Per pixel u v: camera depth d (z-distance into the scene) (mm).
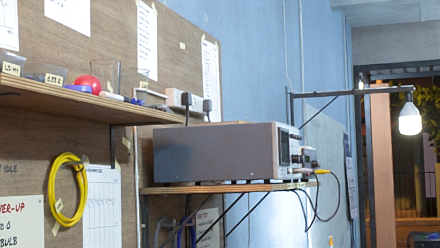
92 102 1385
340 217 6716
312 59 5513
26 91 1177
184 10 2558
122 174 1924
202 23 2763
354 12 7941
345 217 7119
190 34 2551
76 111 1518
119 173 1904
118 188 1893
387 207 11303
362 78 10778
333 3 6764
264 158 1940
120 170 1912
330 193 6107
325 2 6448
